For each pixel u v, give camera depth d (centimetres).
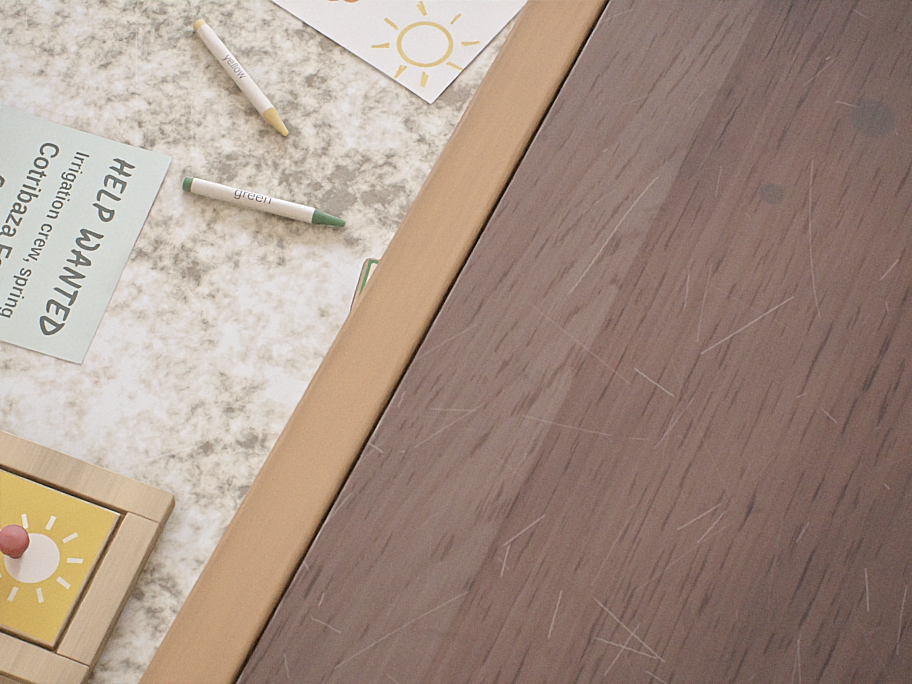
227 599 56.9
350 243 129.2
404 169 131.9
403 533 58.1
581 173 63.8
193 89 133.7
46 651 114.8
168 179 130.6
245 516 58.0
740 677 56.7
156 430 122.6
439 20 137.2
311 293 127.4
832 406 60.7
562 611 57.3
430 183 63.3
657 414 60.2
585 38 66.4
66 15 135.8
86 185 129.9
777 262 62.8
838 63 66.3
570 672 56.5
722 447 59.8
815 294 62.4
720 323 61.7
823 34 66.8
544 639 56.9
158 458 121.8
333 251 128.9
